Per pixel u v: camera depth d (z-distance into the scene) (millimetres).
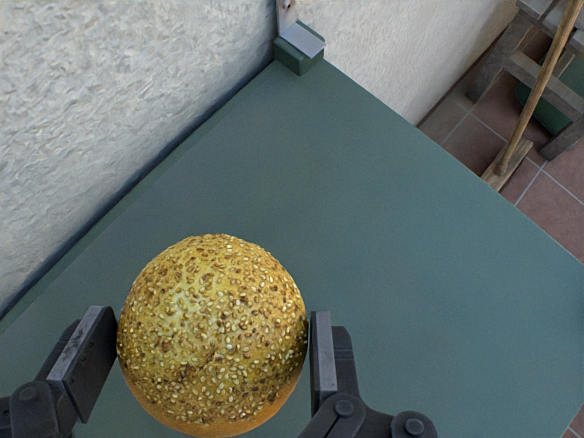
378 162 295
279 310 137
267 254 152
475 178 292
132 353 133
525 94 1264
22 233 238
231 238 150
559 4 893
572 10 640
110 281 269
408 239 279
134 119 253
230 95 324
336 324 262
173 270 137
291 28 303
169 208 284
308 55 295
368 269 273
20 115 183
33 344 256
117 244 276
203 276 134
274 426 244
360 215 283
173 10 215
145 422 244
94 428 242
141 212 283
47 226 254
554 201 1229
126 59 214
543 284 270
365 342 259
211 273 135
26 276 269
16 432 97
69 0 163
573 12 643
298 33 301
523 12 950
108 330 144
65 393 116
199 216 282
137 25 203
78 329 133
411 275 272
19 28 154
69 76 192
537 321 263
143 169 299
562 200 1230
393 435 101
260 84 313
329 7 347
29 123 191
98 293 267
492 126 1302
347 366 128
